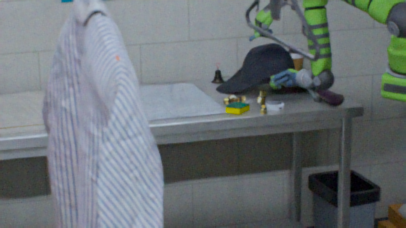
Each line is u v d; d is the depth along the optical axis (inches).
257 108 145.05
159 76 162.38
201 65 163.81
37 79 157.26
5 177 159.78
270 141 170.39
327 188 165.80
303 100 148.96
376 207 179.00
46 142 134.14
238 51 164.89
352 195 162.97
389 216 177.10
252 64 153.38
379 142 175.93
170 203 168.35
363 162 176.07
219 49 163.94
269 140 170.29
